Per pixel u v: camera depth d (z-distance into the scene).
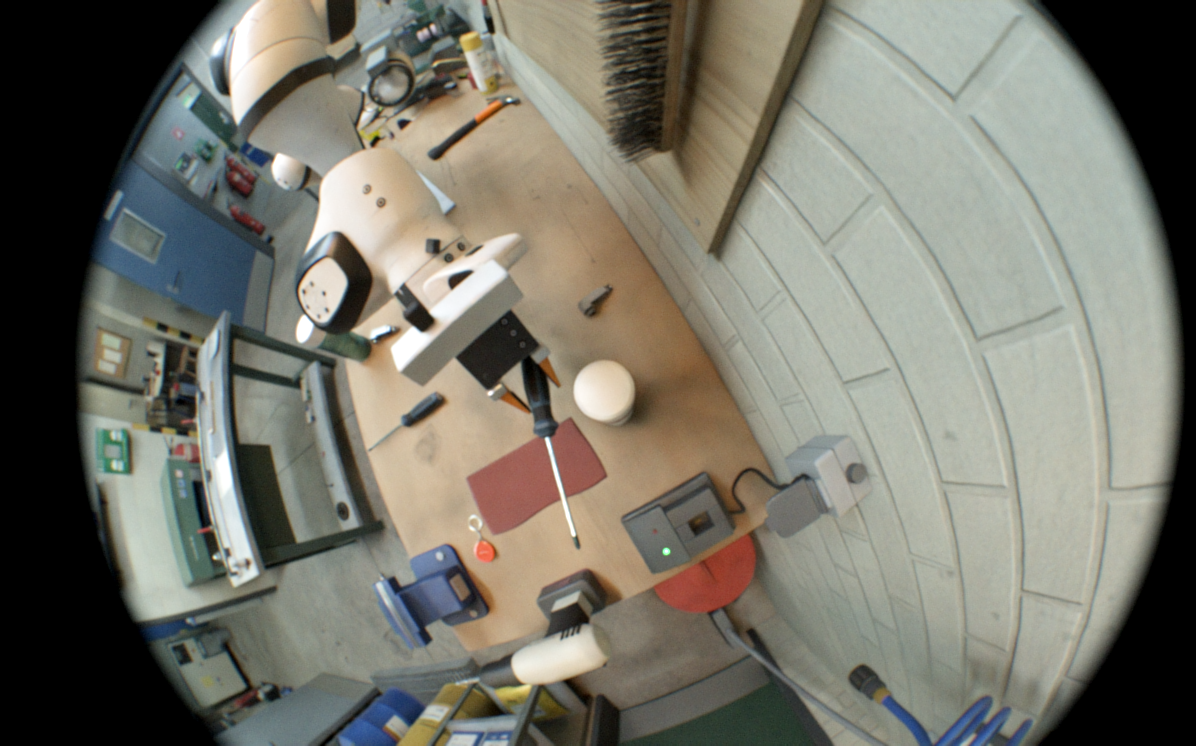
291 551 0.676
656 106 0.201
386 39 0.471
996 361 0.102
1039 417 0.076
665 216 0.440
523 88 0.730
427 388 0.567
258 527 0.589
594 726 0.907
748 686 0.972
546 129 0.702
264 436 1.395
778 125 0.172
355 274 0.189
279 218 1.819
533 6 0.287
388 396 0.563
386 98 0.603
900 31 0.053
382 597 0.369
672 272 0.538
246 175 1.404
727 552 0.871
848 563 0.374
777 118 0.168
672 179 0.322
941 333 0.138
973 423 0.129
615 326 0.589
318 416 1.255
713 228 0.307
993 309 0.095
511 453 0.543
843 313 0.221
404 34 0.912
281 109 0.094
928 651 0.193
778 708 0.757
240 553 0.461
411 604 0.386
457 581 0.452
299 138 0.137
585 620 0.391
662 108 0.207
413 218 0.196
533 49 0.415
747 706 0.851
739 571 0.864
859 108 0.110
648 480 0.537
